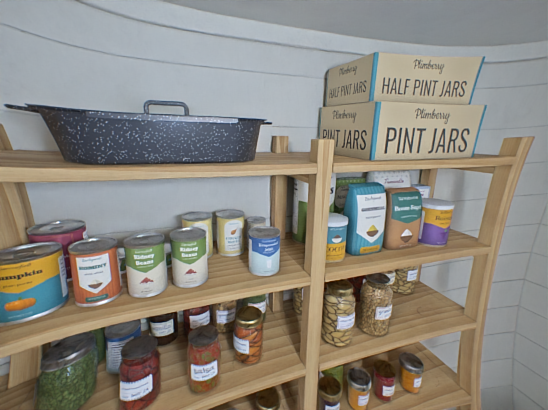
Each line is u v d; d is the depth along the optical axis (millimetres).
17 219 671
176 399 674
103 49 689
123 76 712
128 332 731
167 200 818
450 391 1044
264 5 681
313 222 660
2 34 647
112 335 727
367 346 840
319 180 636
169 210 826
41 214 725
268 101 852
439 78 726
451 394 1035
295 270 719
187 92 769
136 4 678
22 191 677
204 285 644
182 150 543
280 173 596
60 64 673
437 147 760
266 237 664
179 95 764
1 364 793
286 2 663
